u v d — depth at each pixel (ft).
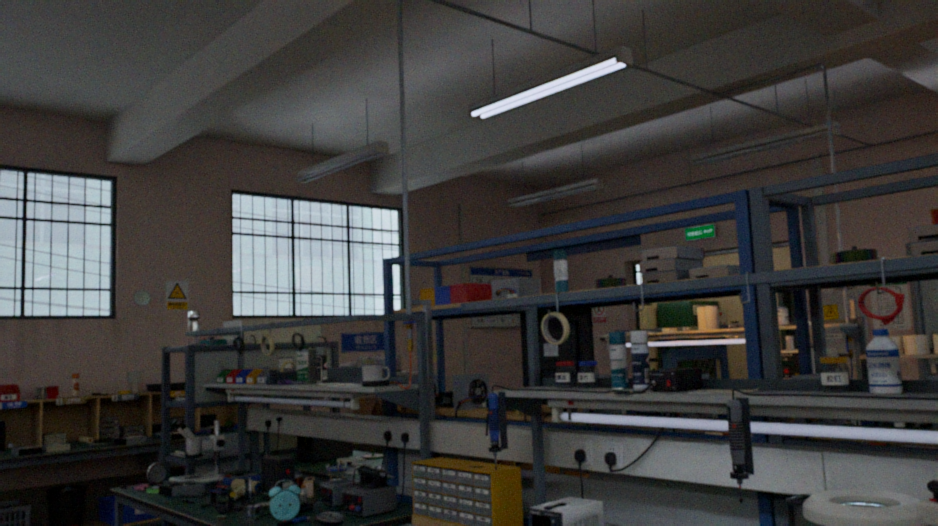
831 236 23.266
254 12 14.740
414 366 27.468
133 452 18.569
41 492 19.481
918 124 21.592
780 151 24.582
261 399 13.033
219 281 23.125
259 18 14.568
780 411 6.212
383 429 11.605
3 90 18.698
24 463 17.066
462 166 23.547
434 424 10.706
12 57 16.711
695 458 7.639
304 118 21.855
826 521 4.809
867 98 22.025
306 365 12.581
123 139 20.310
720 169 26.147
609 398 7.366
